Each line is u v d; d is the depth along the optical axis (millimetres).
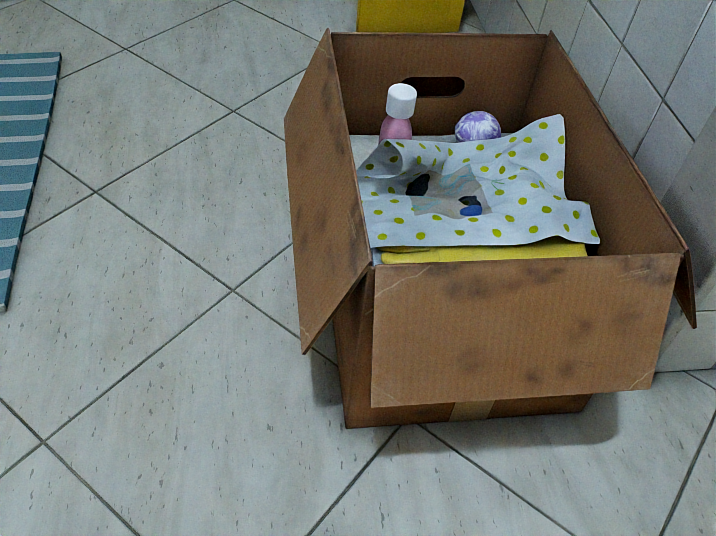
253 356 840
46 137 1094
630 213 685
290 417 786
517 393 638
